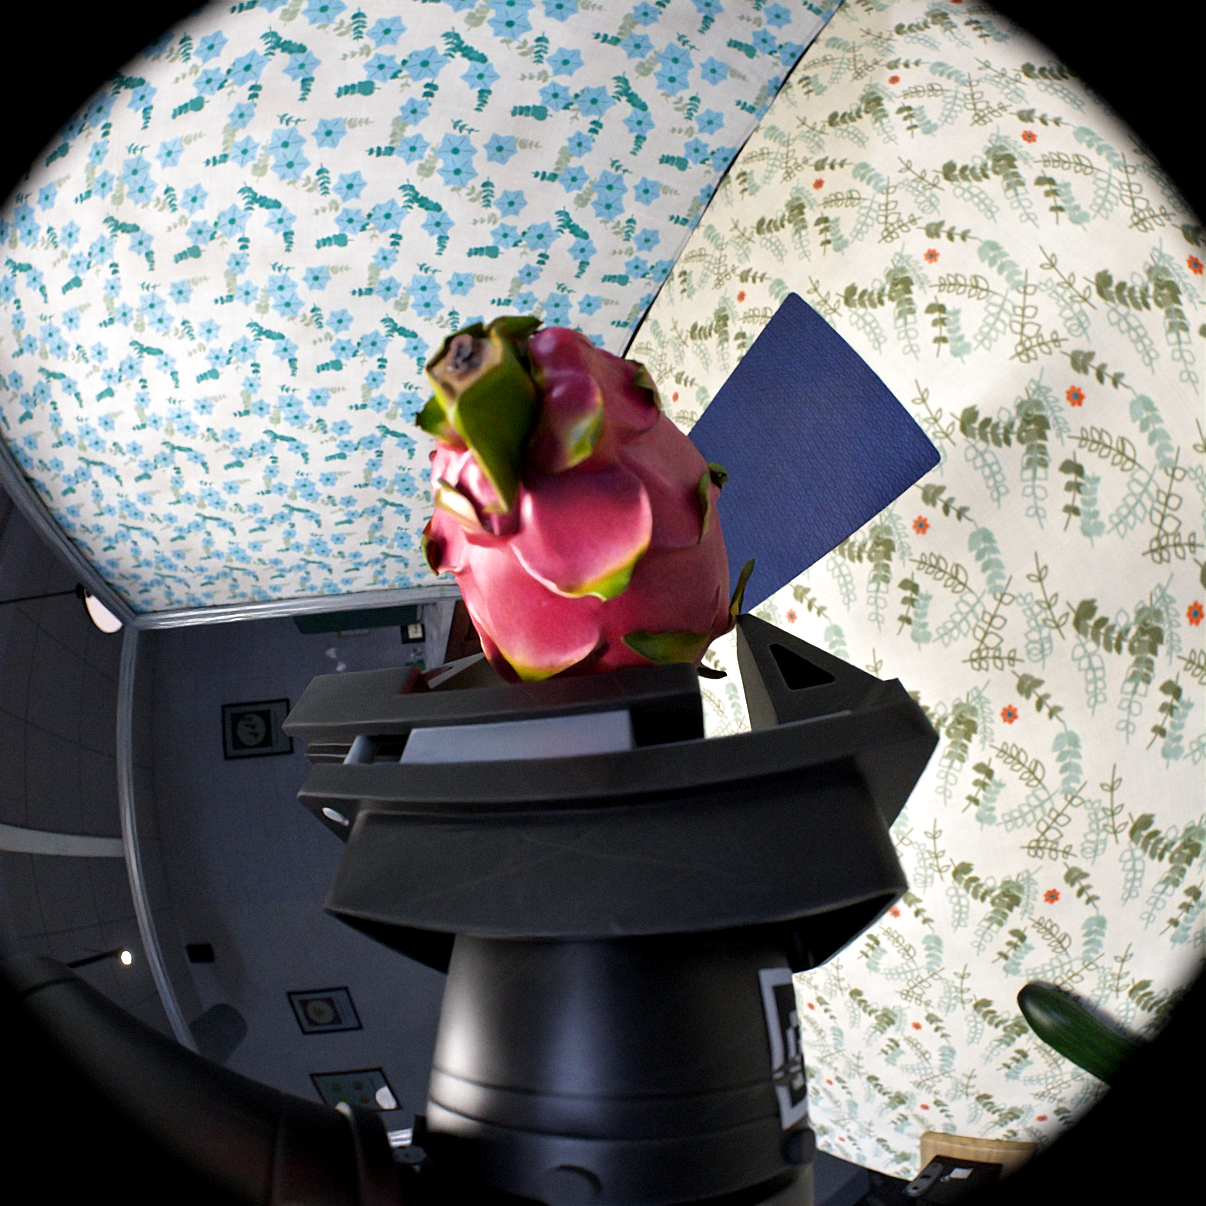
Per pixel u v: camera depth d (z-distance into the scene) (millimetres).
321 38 109
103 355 259
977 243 167
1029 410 178
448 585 1069
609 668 92
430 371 56
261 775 2855
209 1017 1221
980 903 204
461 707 73
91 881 1116
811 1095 296
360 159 246
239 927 2142
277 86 135
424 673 110
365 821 59
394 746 82
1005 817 202
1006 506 206
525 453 69
